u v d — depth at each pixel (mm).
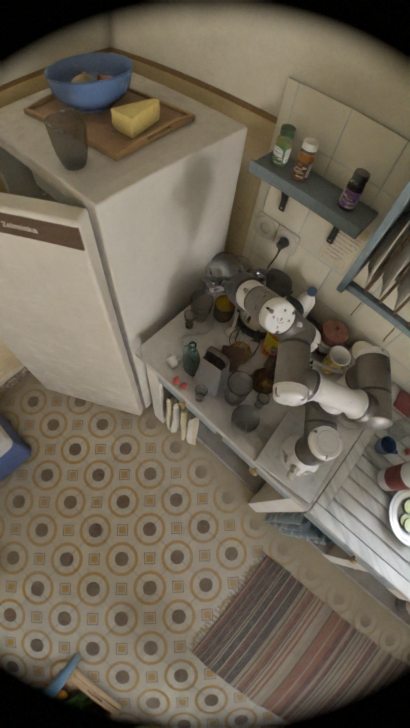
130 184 655
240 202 1117
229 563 1595
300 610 1517
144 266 892
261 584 1560
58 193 905
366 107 649
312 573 1605
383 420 611
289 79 709
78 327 997
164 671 1347
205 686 1331
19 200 613
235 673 1365
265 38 670
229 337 1053
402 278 663
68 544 1553
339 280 1039
